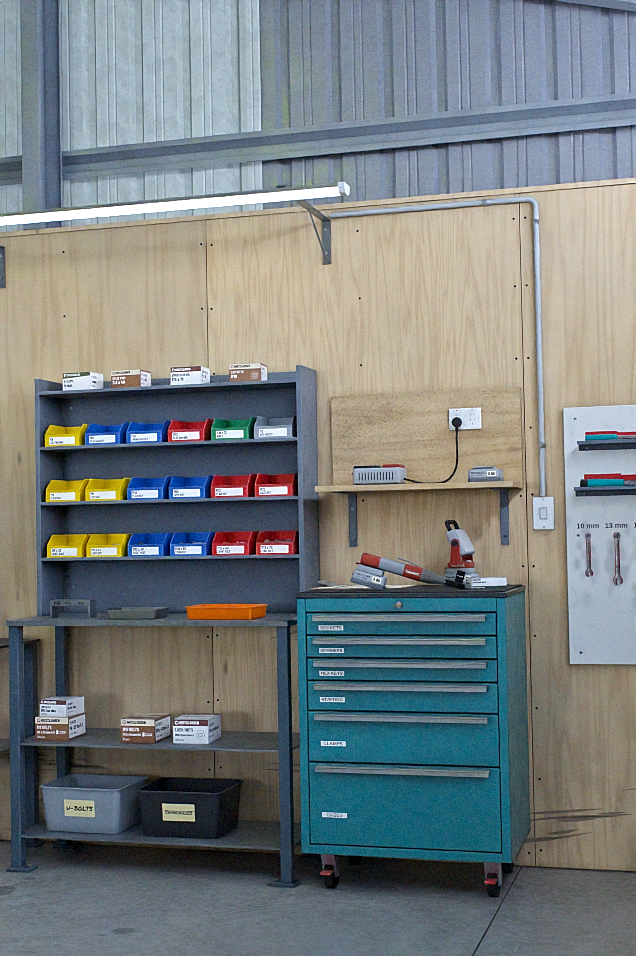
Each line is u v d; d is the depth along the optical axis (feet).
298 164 17.688
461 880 15.284
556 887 14.916
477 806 14.351
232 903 14.531
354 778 14.726
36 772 17.387
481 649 14.387
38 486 16.948
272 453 16.767
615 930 13.317
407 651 14.606
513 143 16.922
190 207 15.334
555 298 15.910
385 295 16.472
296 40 17.745
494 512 16.032
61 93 18.668
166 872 15.891
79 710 16.555
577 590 15.668
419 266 16.366
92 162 18.468
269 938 13.274
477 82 17.069
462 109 17.112
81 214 15.651
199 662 16.994
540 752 15.806
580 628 15.646
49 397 17.246
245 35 17.942
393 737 14.621
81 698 16.608
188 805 15.763
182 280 17.205
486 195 16.140
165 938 13.339
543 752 15.796
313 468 16.440
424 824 14.501
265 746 15.540
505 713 14.292
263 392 16.822
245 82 17.923
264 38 17.867
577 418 15.724
